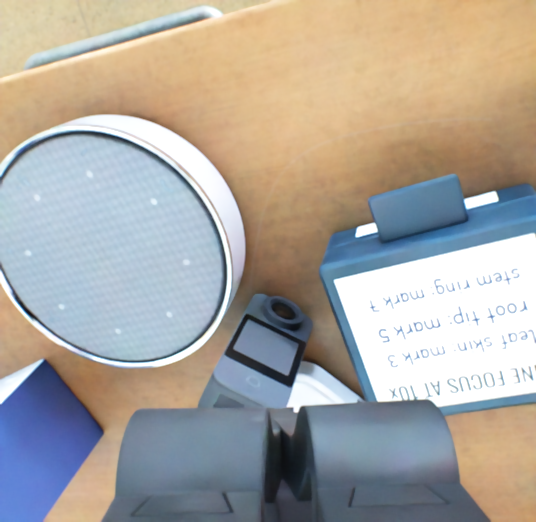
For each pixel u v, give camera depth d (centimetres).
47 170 26.2
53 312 29.5
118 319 28.8
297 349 27.4
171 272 27.0
